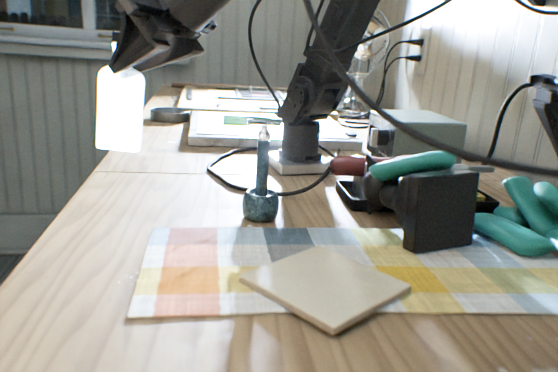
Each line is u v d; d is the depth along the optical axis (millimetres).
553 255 559
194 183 738
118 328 381
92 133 2379
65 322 385
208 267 478
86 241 525
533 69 910
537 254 547
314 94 769
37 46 2202
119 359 347
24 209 2443
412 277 485
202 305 414
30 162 2383
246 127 1065
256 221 601
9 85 2276
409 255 533
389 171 571
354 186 718
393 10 1587
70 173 2420
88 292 428
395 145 845
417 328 405
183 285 443
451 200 540
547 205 585
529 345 394
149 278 452
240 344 369
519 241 544
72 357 347
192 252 508
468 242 563
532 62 914
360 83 1483
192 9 513
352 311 404
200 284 446
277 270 463
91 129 2373
